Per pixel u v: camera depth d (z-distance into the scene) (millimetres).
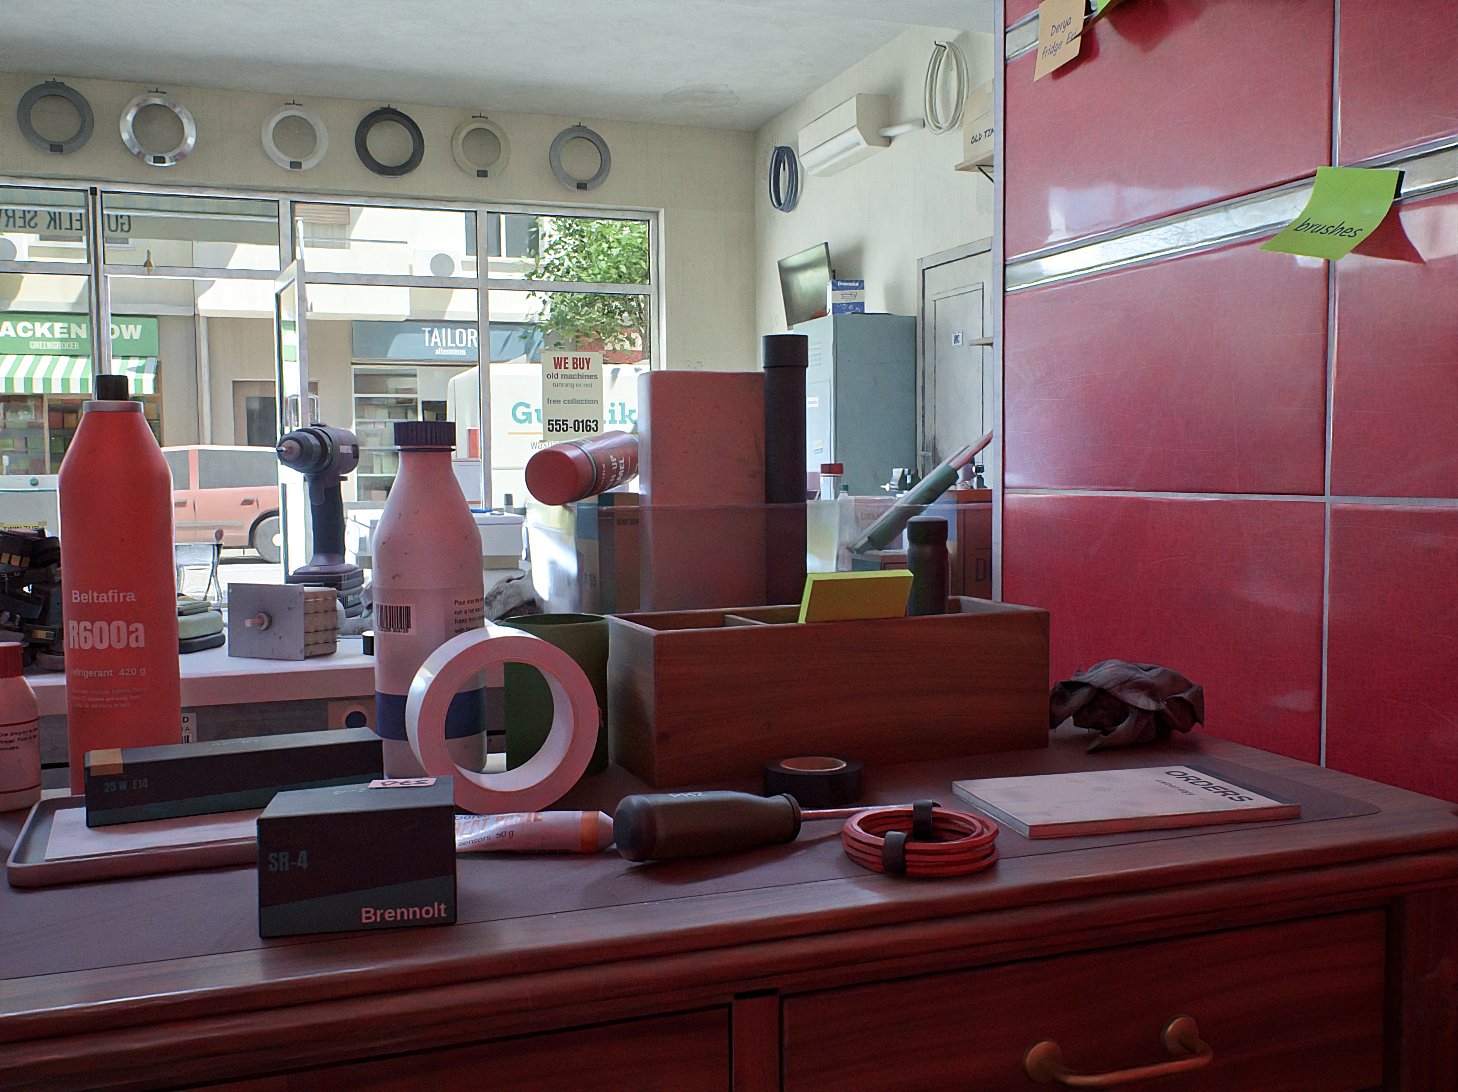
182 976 546
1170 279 1146
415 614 868
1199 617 1124
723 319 9200
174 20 6828
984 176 6392
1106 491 1242
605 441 1513
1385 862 726
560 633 873
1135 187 1187
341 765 788
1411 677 921
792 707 887
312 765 781
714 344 9189
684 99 8385
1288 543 1025
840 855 706
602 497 1518
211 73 7744
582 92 8207
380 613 879
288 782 776
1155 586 1177
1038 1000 692
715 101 8438
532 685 878
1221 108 1081
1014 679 953
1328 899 724
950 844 665
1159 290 1160
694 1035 630
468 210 8772
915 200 7051
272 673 1214
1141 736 969
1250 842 724
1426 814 778
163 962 562
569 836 708
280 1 6565
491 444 8910
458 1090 594
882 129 7257
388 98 8300
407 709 807
